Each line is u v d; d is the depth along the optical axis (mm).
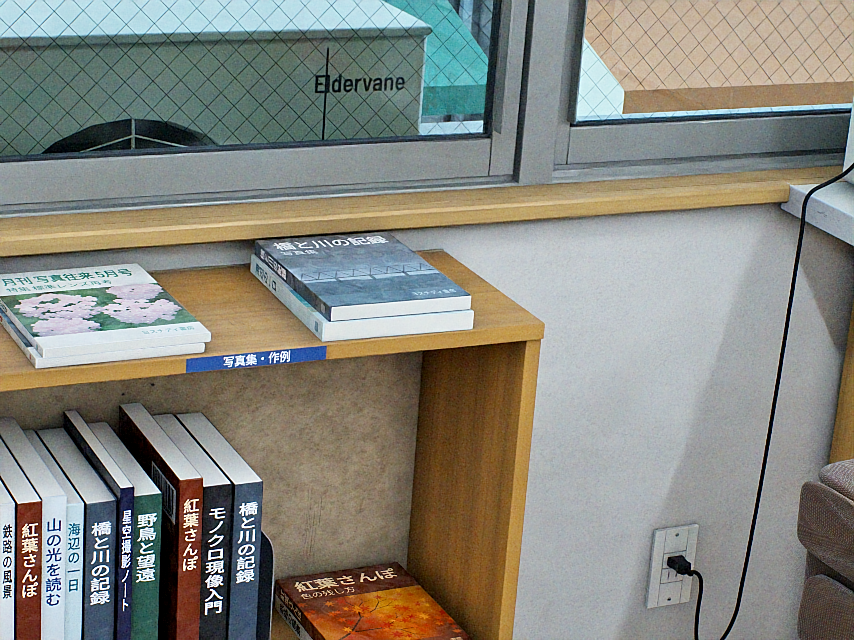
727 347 2876
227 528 2364
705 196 2737
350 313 2287
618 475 2871
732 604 3040
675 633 3012
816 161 2906
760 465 2973
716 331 2858
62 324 2214
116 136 3915
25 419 2455
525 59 2650
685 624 3014
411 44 4037
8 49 3708
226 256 2506
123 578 2316
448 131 5201
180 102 3876
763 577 3048
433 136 2639
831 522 2120
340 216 2521
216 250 2497
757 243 2837
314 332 2302
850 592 2110
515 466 2450
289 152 2551
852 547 2096
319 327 2287
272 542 2658
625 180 2757
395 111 4072
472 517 2563
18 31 3738
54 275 2358
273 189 2570
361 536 2713
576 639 2938
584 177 2744
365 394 2642
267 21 3968
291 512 2655
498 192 2662
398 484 2710
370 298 2307
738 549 3009
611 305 2769
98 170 2454
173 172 2495
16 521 2232
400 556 2749
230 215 2489
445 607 2657
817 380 2964
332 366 2608
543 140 2689
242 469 2385
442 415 2618
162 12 3976
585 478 2848
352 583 2663
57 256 2414
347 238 2504
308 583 2654
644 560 2941
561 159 2755
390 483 2704
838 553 2116
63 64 3757
